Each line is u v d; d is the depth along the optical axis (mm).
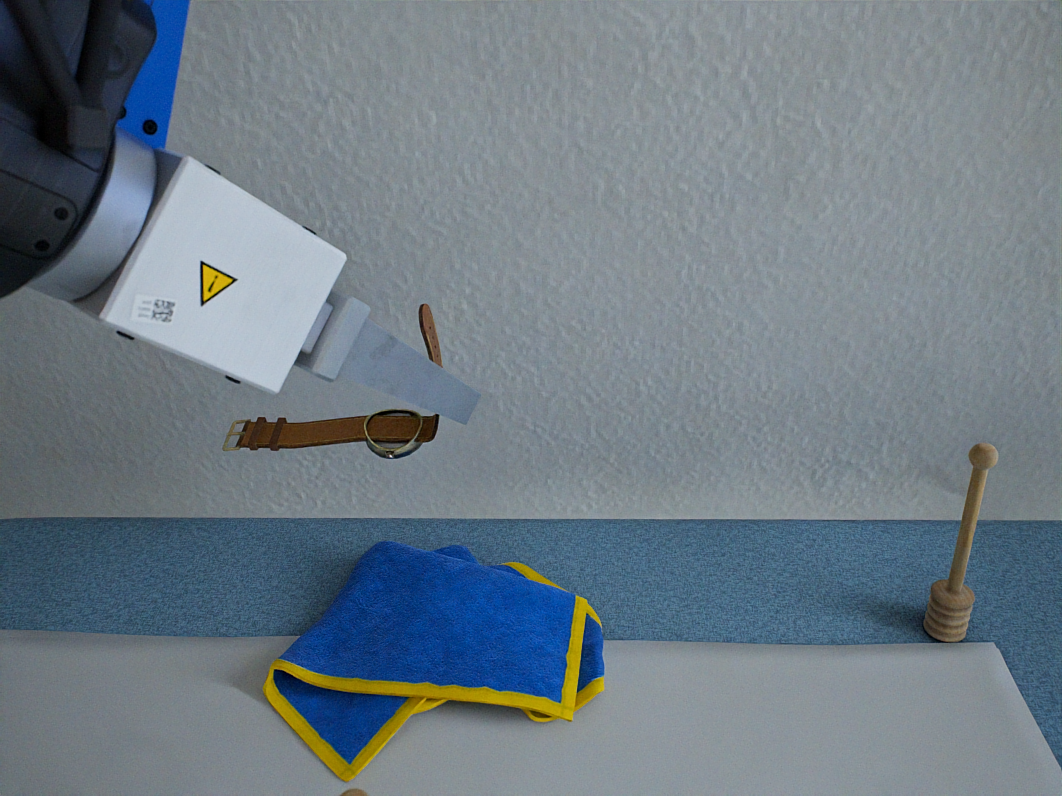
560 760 406
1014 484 550
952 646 450
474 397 430
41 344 521
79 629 482
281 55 421
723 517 575
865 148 435
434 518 549
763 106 426
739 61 414
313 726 422
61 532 546
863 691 430
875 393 516
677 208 457
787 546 515
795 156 439
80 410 547
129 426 553
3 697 444
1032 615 467
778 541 518
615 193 453
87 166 250
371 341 355
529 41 413
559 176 450
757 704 426
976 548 508
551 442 546
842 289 479
